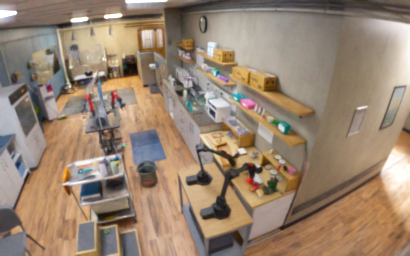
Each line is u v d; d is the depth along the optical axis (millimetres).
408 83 2232
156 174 3274
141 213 2759
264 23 2152
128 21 8173
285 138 1957
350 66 1555
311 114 1811
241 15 2526
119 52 8712
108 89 7520
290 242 2345
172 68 5426
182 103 3888
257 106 2630
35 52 4984
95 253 1762
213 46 3173
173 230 2540
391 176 3267
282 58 2024
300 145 2016
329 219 2600
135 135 4581
